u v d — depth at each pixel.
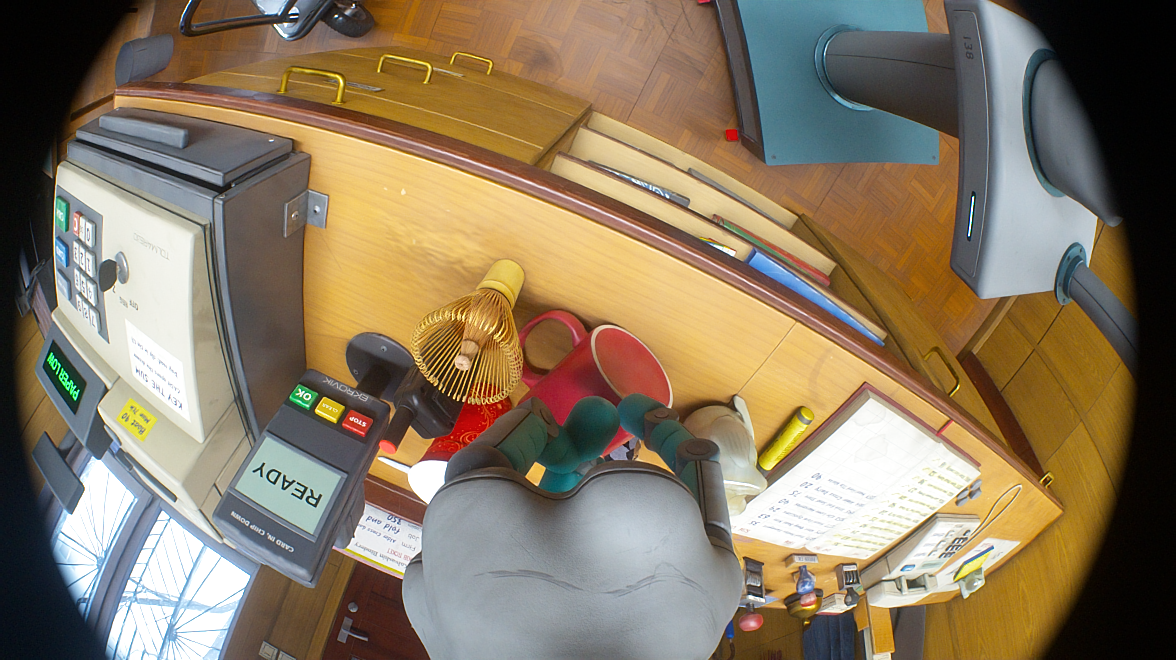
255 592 1.320
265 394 0.337
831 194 1.078
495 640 0.084
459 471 0.127
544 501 0.117
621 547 0.102
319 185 0.288
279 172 0.239
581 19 0.886
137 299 0.198
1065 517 0.522
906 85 0.384
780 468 0.420
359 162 0.275
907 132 0.669
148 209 0.174
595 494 0.111
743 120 0.908
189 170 0.185
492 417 0.362
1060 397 0.710
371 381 0.371
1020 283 0.269
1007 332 1.058
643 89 0.994
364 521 0.493
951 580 0.712
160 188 0.181
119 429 0.204
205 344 0.232
